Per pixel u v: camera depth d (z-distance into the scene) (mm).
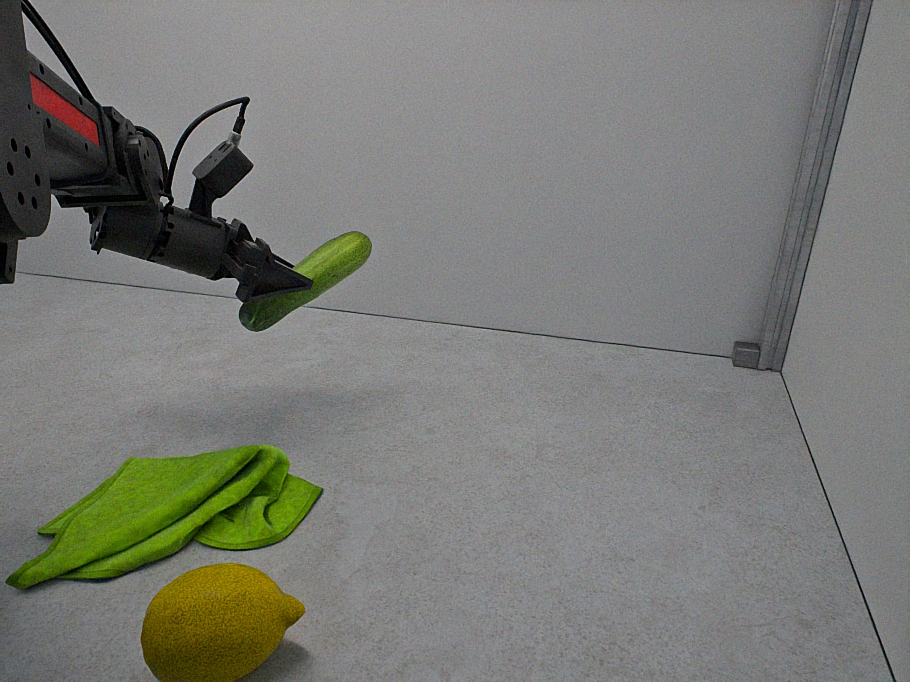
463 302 966
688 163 797
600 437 696
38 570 496
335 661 438
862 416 542
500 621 470
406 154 898
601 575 512
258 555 531
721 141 777
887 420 491
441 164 889
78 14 957
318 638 455
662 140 795
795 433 705
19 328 965
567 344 920
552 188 858
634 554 533
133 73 971
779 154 764
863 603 487
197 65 935
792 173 768
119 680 424
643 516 577
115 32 952
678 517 576
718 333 873
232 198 1009
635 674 430
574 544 544
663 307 880
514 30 793
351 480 624
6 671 430
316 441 687
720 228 817
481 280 943
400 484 619
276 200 988
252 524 545
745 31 724
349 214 961
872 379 531
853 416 563
